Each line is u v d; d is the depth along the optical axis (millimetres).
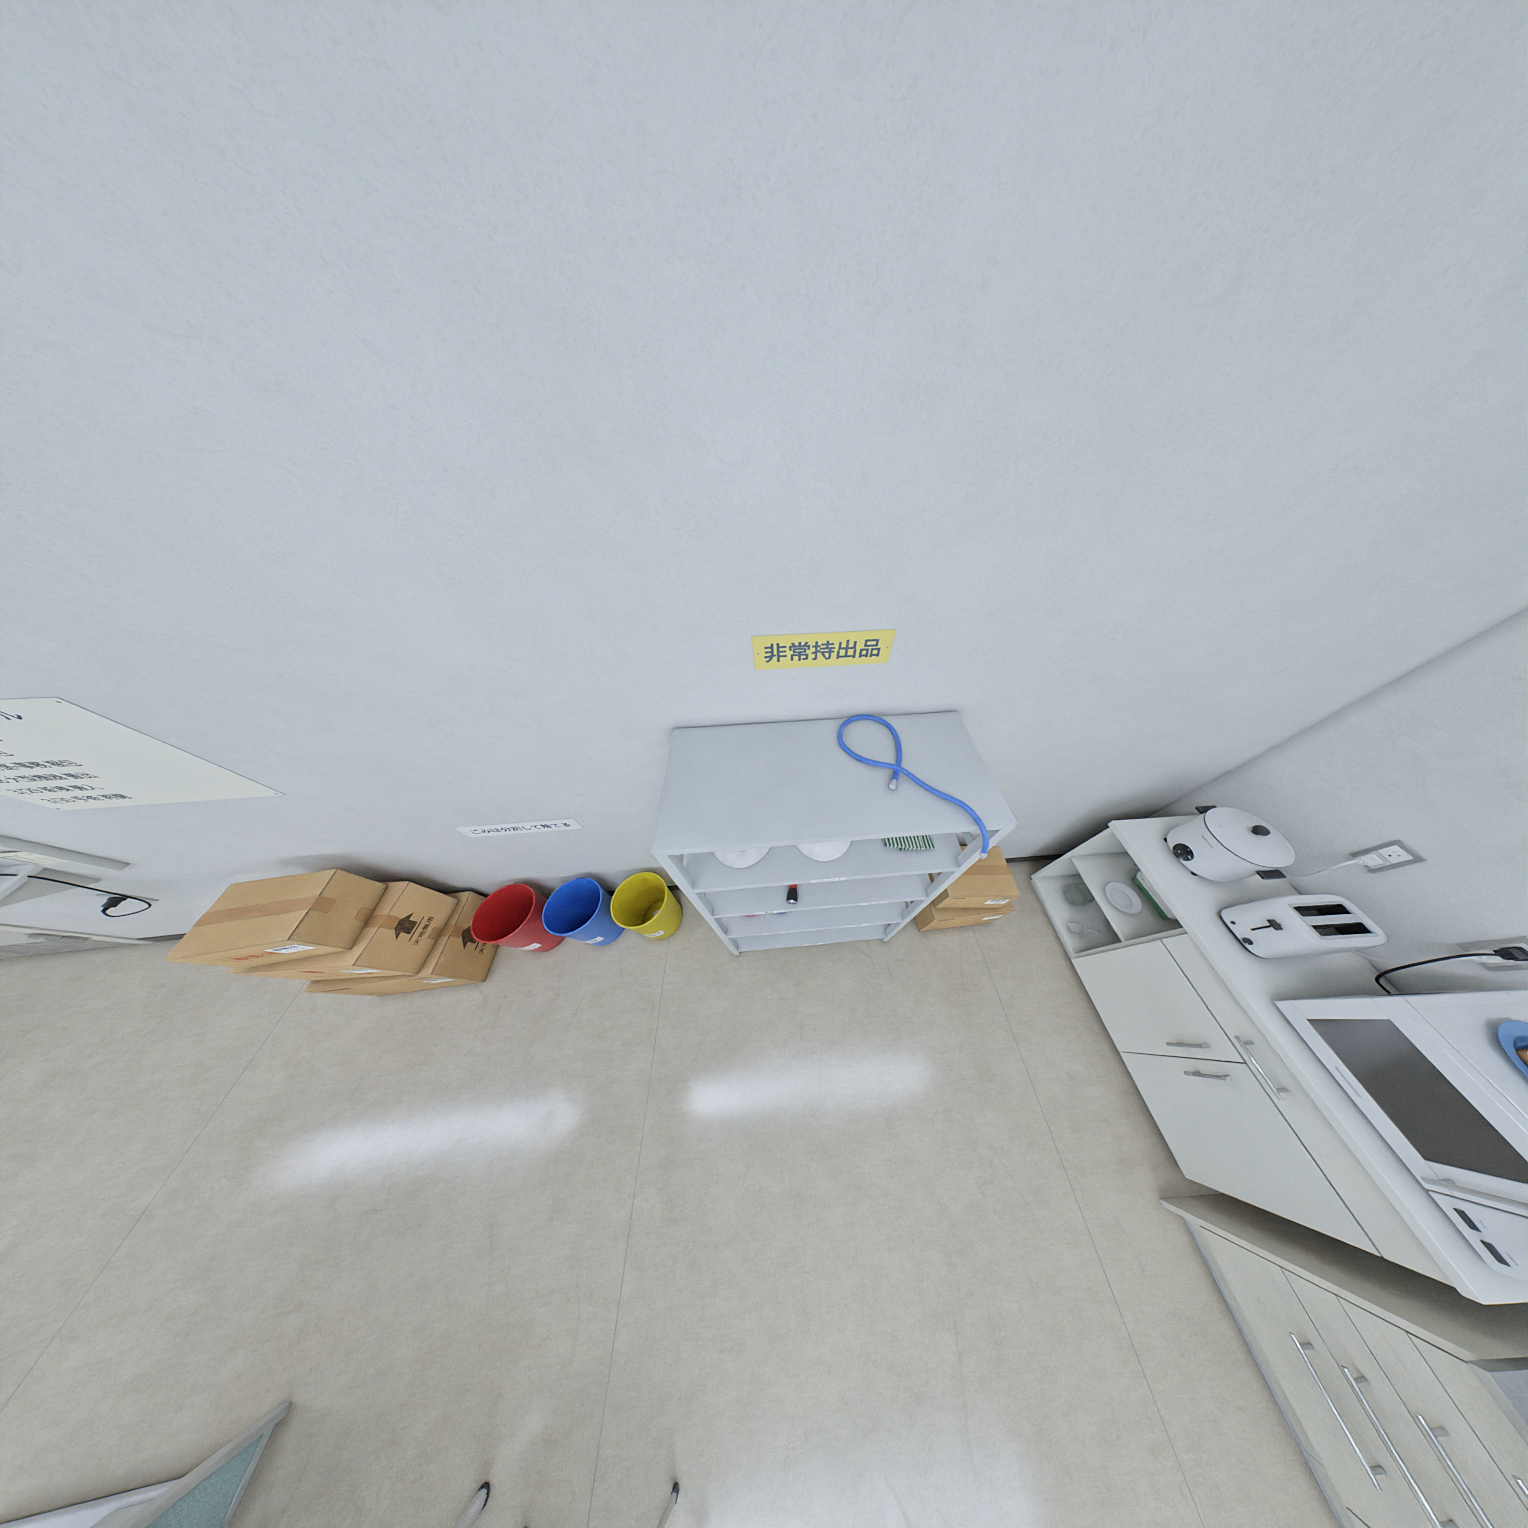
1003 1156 1539
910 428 569
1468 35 388
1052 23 357
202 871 1512
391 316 453
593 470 578
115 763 1001
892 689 1015
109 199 394
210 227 406
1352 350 553
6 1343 1334
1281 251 474
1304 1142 1108
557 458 564
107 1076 1741
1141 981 1539
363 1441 1199
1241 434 618
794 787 926
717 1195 1474
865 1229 1422
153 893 1627
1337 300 513
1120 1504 1135
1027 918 2122
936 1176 1504
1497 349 572
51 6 332
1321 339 540
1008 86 376
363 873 1662
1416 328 544
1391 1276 1051
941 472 618
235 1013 1873
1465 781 1072
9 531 600
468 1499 1142
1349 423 623
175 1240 1447
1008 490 648
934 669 968
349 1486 1160
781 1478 1149
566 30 342
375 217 404
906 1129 1585
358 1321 1324
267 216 402
